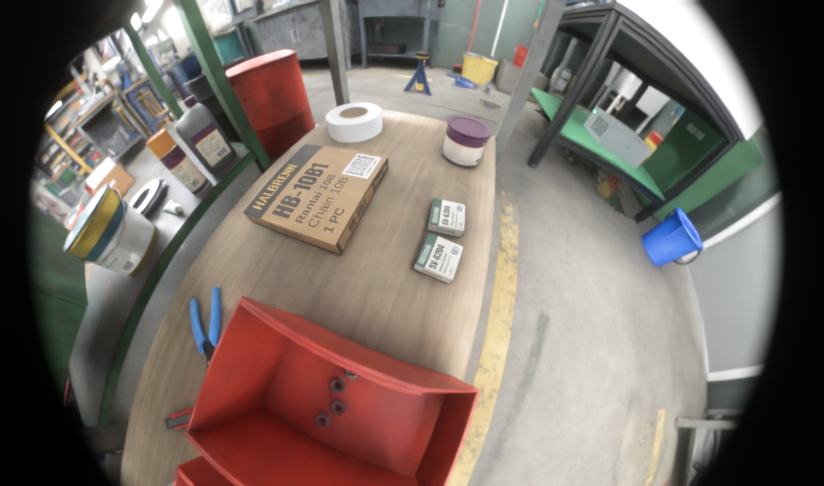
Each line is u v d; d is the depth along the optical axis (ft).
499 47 4.526
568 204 2.263
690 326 1.189
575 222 2.095
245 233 0.964
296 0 3.409
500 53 4.700
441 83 4.584
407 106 3.412
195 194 1.172
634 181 1.800
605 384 1.077
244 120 1.262
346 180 1.035
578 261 1.786
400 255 0.948
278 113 1.637
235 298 0.768
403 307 0.822
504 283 1.634
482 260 0.955
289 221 0.881
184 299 0.713
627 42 0.899
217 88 0.882
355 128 1.323
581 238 1.963
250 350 0.457
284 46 4.644
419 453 0.500
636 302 1.504
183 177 0.988
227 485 0.177
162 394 0.414
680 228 1.275
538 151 2.328
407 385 0.345
